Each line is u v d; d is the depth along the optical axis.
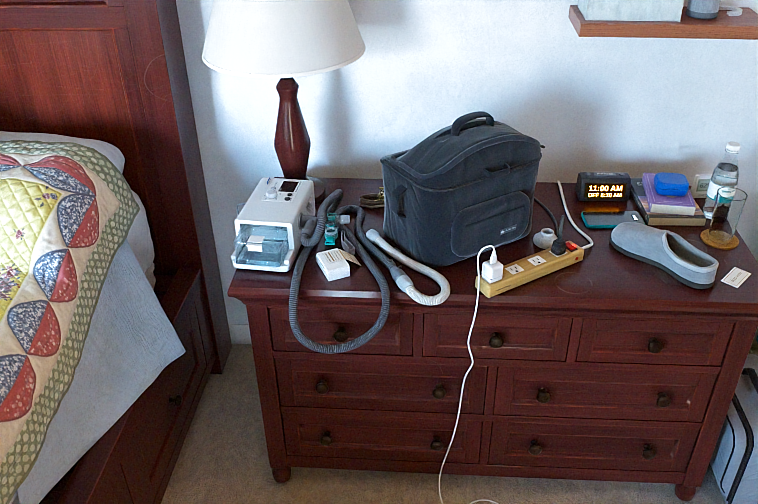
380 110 2.068
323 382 1.833
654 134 2.046
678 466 1.908
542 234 1.752
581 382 1.779
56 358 1.470
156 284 2.175
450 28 1.926
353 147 2.138
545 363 1.741
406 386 1.829
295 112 1.849
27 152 1.728
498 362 1.750
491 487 2.043
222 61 1.648
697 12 1.739
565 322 1.671
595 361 1.729
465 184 1.594
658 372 1.734
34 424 1.377
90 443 1.615
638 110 2.011
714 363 1.706
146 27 1.809
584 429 1.857
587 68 1.957
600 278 1.653
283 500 2.017
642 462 1.909
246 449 2.174
